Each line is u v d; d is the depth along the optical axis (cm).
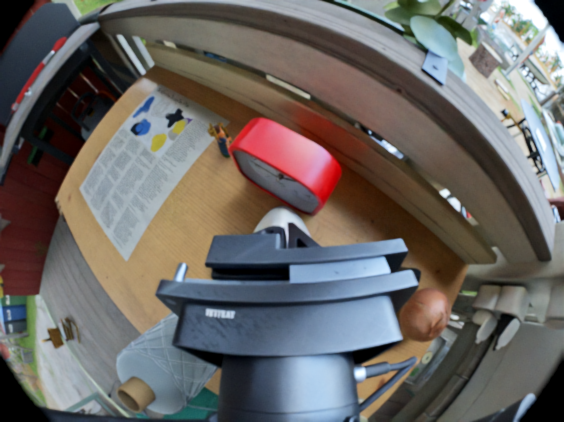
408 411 21.1
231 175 27.5
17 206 48.3
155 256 24.7
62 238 92.2
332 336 5.4
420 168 22.1
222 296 6.4
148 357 8.9
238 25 17.4
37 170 61.4
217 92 31.1
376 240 25.6
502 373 9.0
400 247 7.6
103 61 40.2
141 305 22.9
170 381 8.3
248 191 27.0
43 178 69.1
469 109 11.4
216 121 29.6
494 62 113.3
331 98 21.2
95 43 41.3
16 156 38.9
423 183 20.2
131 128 29.7
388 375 20.6
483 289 21.3
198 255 25.0
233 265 7.7
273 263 7.6
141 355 8.7
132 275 23.9
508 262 17.3
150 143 28.8
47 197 77.5
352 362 5.8
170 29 22.5
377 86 15.7
